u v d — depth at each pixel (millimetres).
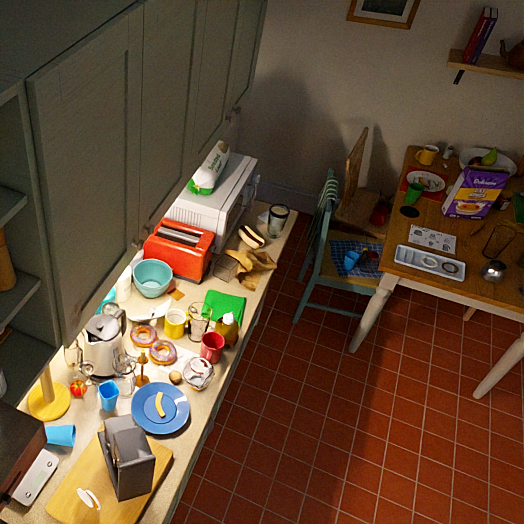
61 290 1158
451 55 2792
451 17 2774
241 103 2149
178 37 1312
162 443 1702
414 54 2964
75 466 1630
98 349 1767
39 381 1879
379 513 2390
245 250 2298
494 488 2462
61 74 875
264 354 3032
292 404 2797
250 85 2189
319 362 2986
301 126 3552
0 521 1546
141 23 1081
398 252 2555
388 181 3506
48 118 883
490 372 2669
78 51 899
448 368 2943
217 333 1903
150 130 1325
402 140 3294
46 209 999
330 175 2823
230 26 1682
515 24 2666
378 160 3448
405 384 2874
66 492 1572
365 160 3490
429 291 2532
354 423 2712
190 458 1666
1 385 1173
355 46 3082
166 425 1738
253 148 3833
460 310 3246
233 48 1771
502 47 2663
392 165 3425
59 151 951
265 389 2865
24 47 905
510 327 3144
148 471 1451
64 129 958
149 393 1825
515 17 2649
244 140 3826
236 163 2404
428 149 3095
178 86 1429
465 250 2562
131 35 1058
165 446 1695
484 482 2483
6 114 859
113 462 1597
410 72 3031
